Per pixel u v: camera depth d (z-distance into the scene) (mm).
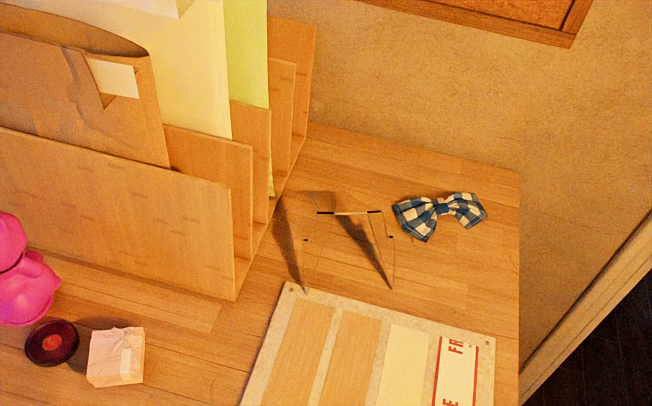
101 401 560
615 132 800
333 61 828
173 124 564
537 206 939
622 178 855
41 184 573
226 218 539
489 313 686
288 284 674
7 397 552
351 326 644
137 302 641
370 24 770
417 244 749
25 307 583
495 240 770
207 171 587
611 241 956
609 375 1662
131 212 570
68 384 568
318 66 841
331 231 747
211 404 571
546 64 750
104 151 529
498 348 654
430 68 797
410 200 783
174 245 596
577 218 937
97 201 571
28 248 673
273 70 665
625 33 695
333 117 906
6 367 572
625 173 847
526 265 1053
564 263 1024
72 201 582
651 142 798
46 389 562
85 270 662
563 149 843
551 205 930
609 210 907
